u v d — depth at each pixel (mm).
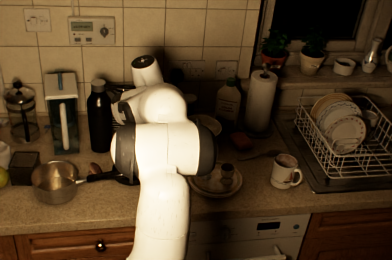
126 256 1508
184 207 874
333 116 1705
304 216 1542
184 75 1805
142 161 891
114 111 1227
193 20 1688
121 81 1779
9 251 1401
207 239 1521
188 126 941
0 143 1513
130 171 886
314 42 1863
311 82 1890
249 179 1578
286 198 1513
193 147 911
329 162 1575
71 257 1464
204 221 1470
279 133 1828
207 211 1433
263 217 1508
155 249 886
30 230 1340
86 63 1710
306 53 1946
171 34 1704
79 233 1410
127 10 1623
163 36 1703
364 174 1661
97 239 1441
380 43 2019
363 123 1661
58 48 1658
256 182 1568
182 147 905
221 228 1503
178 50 1746
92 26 1597
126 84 1790
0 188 1441
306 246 1647
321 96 1854
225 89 1704
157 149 895
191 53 1763
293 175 1526
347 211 1576
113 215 1386
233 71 1833
